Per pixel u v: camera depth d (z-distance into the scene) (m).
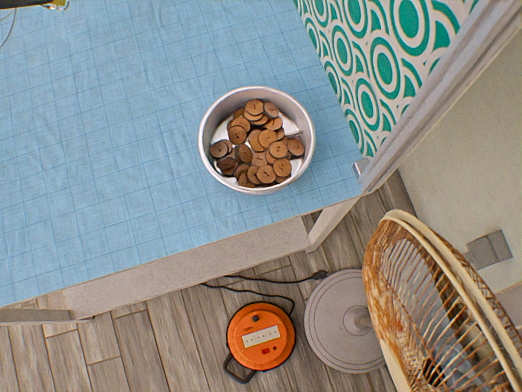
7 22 0.941
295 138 0.844
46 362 1.586
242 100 0.833
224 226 0.799
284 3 0.938
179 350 1.598
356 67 0.714
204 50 0.905
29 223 0.805
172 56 0.903
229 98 0.807
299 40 0.909
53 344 1.605
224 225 0.800
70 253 0.788
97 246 0.791
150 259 0.784
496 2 0.316
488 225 1.223
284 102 0.819
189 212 0.807
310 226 1.724
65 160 0.840
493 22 0.319
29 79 0.895
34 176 0.832
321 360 1.581
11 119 0.869
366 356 1.544
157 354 1.594
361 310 1.558
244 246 1.473
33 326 1.625
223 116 0.846
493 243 1.150
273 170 0.802
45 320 1.234
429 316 0.587
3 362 1.586
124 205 0.813
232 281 1.669
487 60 0.379
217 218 0.803
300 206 0.807
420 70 0.513
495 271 1.250
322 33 0.824
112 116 0.865
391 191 1.759
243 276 1.674
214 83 0.882
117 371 1.577
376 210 1.738
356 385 1.552
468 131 1.187
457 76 0.396
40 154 0.845
